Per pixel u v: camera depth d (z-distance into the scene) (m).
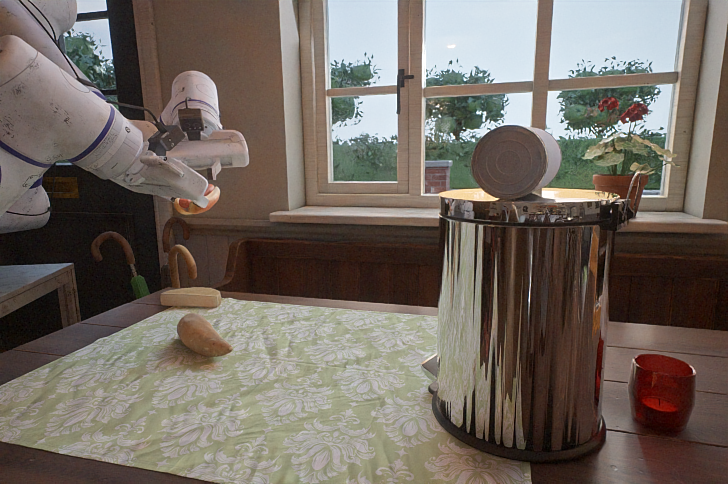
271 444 0.567
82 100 0.638
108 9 1.737
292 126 1.675
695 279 1.305
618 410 0.632
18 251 2.081
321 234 1.640
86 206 1.933
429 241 1.538
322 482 0.500
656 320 1.351
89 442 0.580
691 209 1.393
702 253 1.324
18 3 1.103
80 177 1.914
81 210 1.944
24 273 1.433
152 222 1.854
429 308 1.052
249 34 1.597
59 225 1.993
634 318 1.366
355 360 0.791
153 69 1.703
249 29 1.594
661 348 0.826
